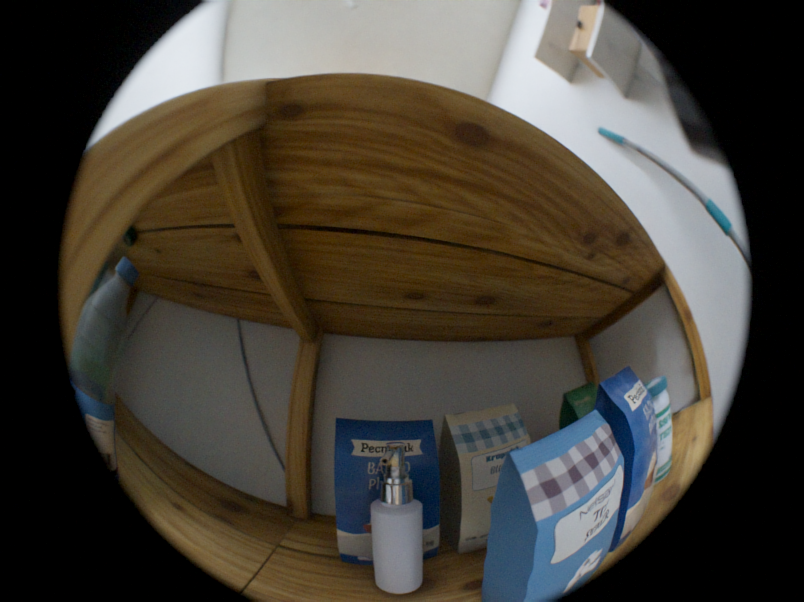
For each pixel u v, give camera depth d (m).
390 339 0.371
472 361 0.383
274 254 0.153
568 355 0.431
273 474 0.180
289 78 0.058
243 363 0.280
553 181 0.115
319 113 0.082
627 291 0.260
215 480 0.112
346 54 0.733
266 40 0.405
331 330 0.338
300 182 0.121
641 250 0.157
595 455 0.051
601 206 0.122
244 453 0.183
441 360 0.374
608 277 0.217
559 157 0.097
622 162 0.266
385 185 0.129
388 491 0.099
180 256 0.160
